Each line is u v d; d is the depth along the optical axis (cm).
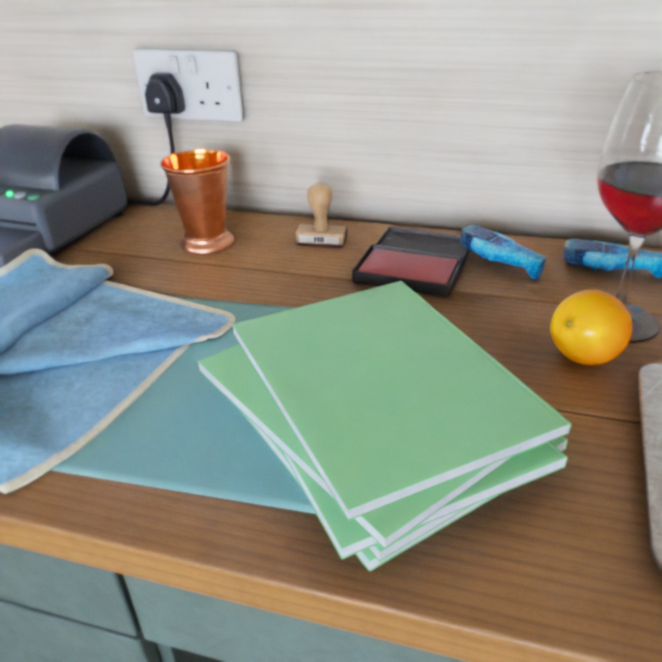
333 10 72.4
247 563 38.7
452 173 78.8
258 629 44.8
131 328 60.7
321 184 73.8
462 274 69.9
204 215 74.0
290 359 49.0
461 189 79.6
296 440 42.5
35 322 60.2
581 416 49.3
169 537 40.5
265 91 79.8
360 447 40.5
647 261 66.8
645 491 42.7
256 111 81.5
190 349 58.7
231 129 83.9
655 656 33.1
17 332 58.0
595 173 74.1
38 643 57.0
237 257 75.0
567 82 69.7
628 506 41.6
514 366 55.1
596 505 41.8
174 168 75.6
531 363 55.4
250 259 74.5
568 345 52.2
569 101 70.7
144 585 45.9
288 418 44.0
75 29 82.3
